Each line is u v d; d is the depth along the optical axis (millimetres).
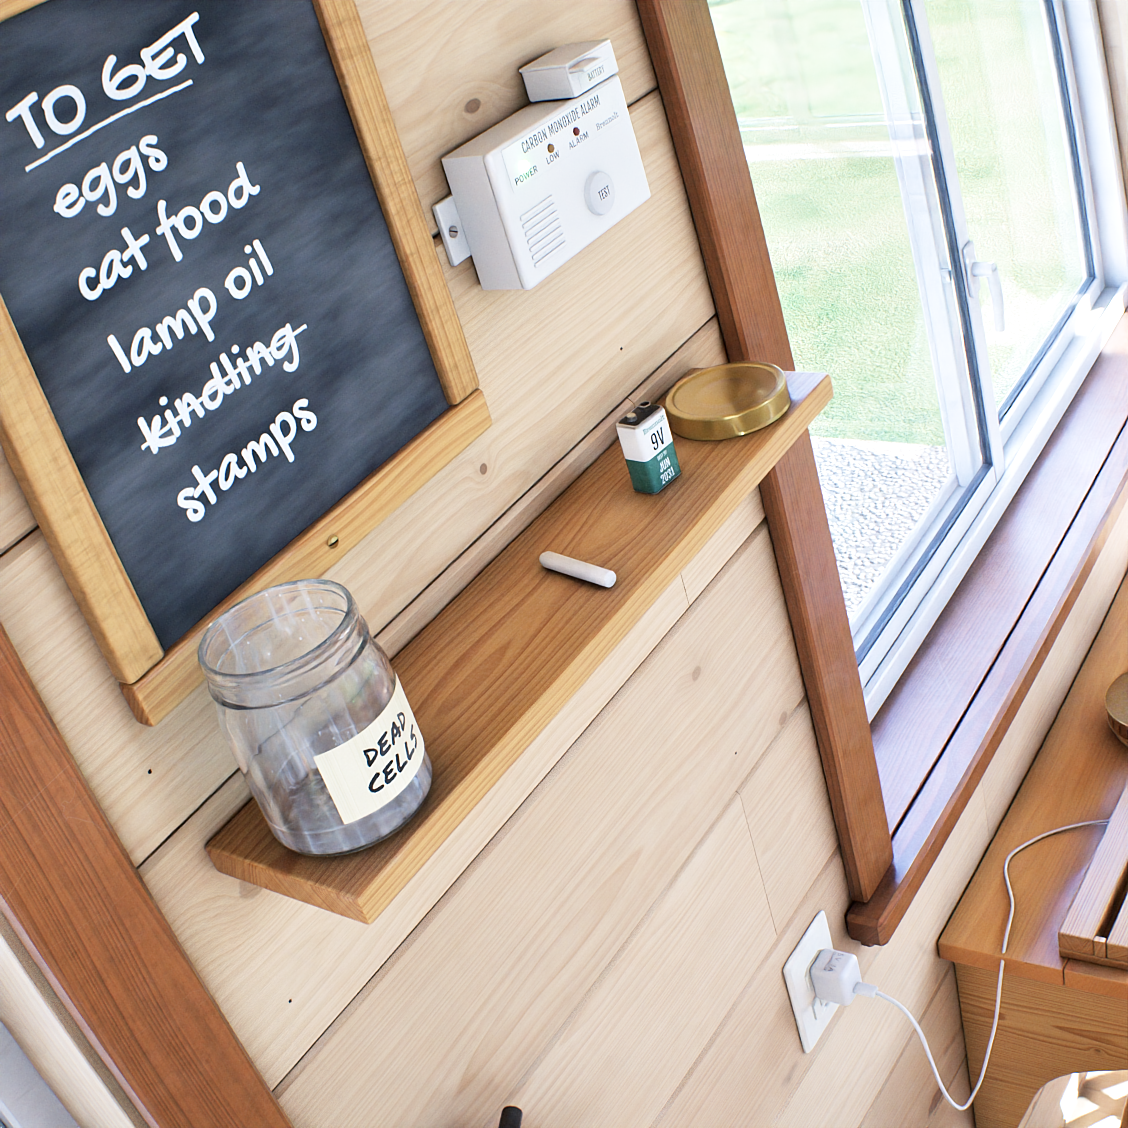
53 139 586
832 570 1171
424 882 845
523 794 911
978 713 1477
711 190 974
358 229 736
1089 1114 2084
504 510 867
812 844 1241
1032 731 1677
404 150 767
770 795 1169
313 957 778
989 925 1500
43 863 612
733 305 1014
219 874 719
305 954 773
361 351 748
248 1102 722
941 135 1550
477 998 895
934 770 1427
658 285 969
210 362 671
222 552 690
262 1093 730
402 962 836
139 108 619
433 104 780
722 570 1076
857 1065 1384
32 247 586
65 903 623
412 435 786
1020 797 1643
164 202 637
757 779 1149
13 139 570
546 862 937
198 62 641
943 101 1549
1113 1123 2056
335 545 739
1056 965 1429
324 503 740
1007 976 1519
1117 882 1449
